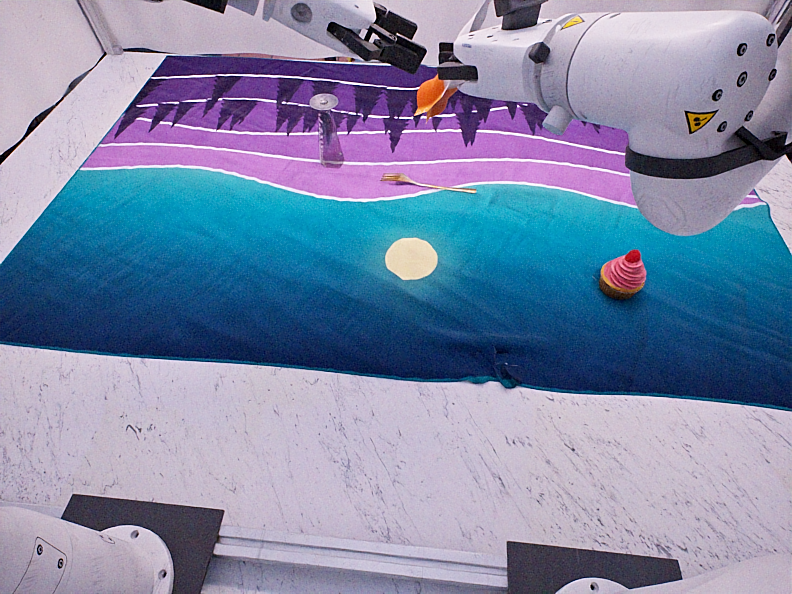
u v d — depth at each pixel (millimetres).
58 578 333
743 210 840
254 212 850
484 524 536
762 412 616
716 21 259
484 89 408
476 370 651
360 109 1051
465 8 1073
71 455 587
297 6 453
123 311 719
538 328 695
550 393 634
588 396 631
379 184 895
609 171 915
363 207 857
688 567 510
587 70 320
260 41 1184
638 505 548
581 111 348
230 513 545
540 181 898
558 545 523
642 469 573
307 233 817
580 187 887
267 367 660
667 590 299
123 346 681
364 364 661
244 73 1148
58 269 770
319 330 696
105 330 698
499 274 758
